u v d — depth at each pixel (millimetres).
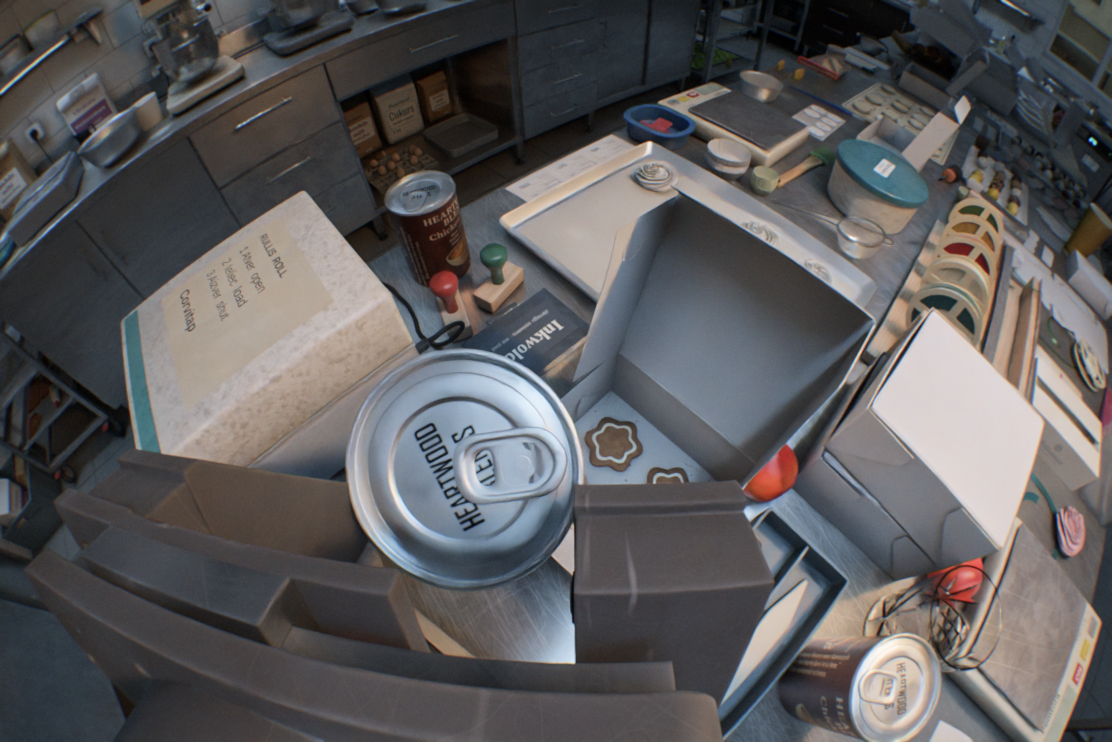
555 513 131
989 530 203
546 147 2245
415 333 477
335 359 299
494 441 133
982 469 224
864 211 540
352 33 1184
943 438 241
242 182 1226
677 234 281
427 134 2018
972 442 236
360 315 292
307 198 371
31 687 442
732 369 298
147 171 949
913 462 243
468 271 523
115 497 59
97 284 1000
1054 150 830
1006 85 1009
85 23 697
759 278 253
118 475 65
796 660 273
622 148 659
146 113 945
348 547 127
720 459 354
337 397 327
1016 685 200
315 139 1323
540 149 2236
